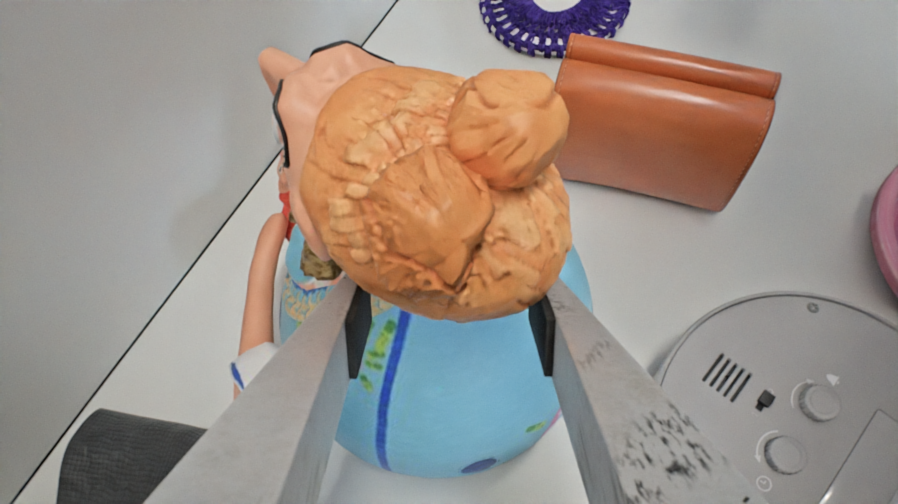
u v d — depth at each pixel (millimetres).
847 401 252
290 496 92
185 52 286
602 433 99
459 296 132
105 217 285
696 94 278
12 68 219
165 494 86
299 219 145
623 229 340
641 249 334
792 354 263
